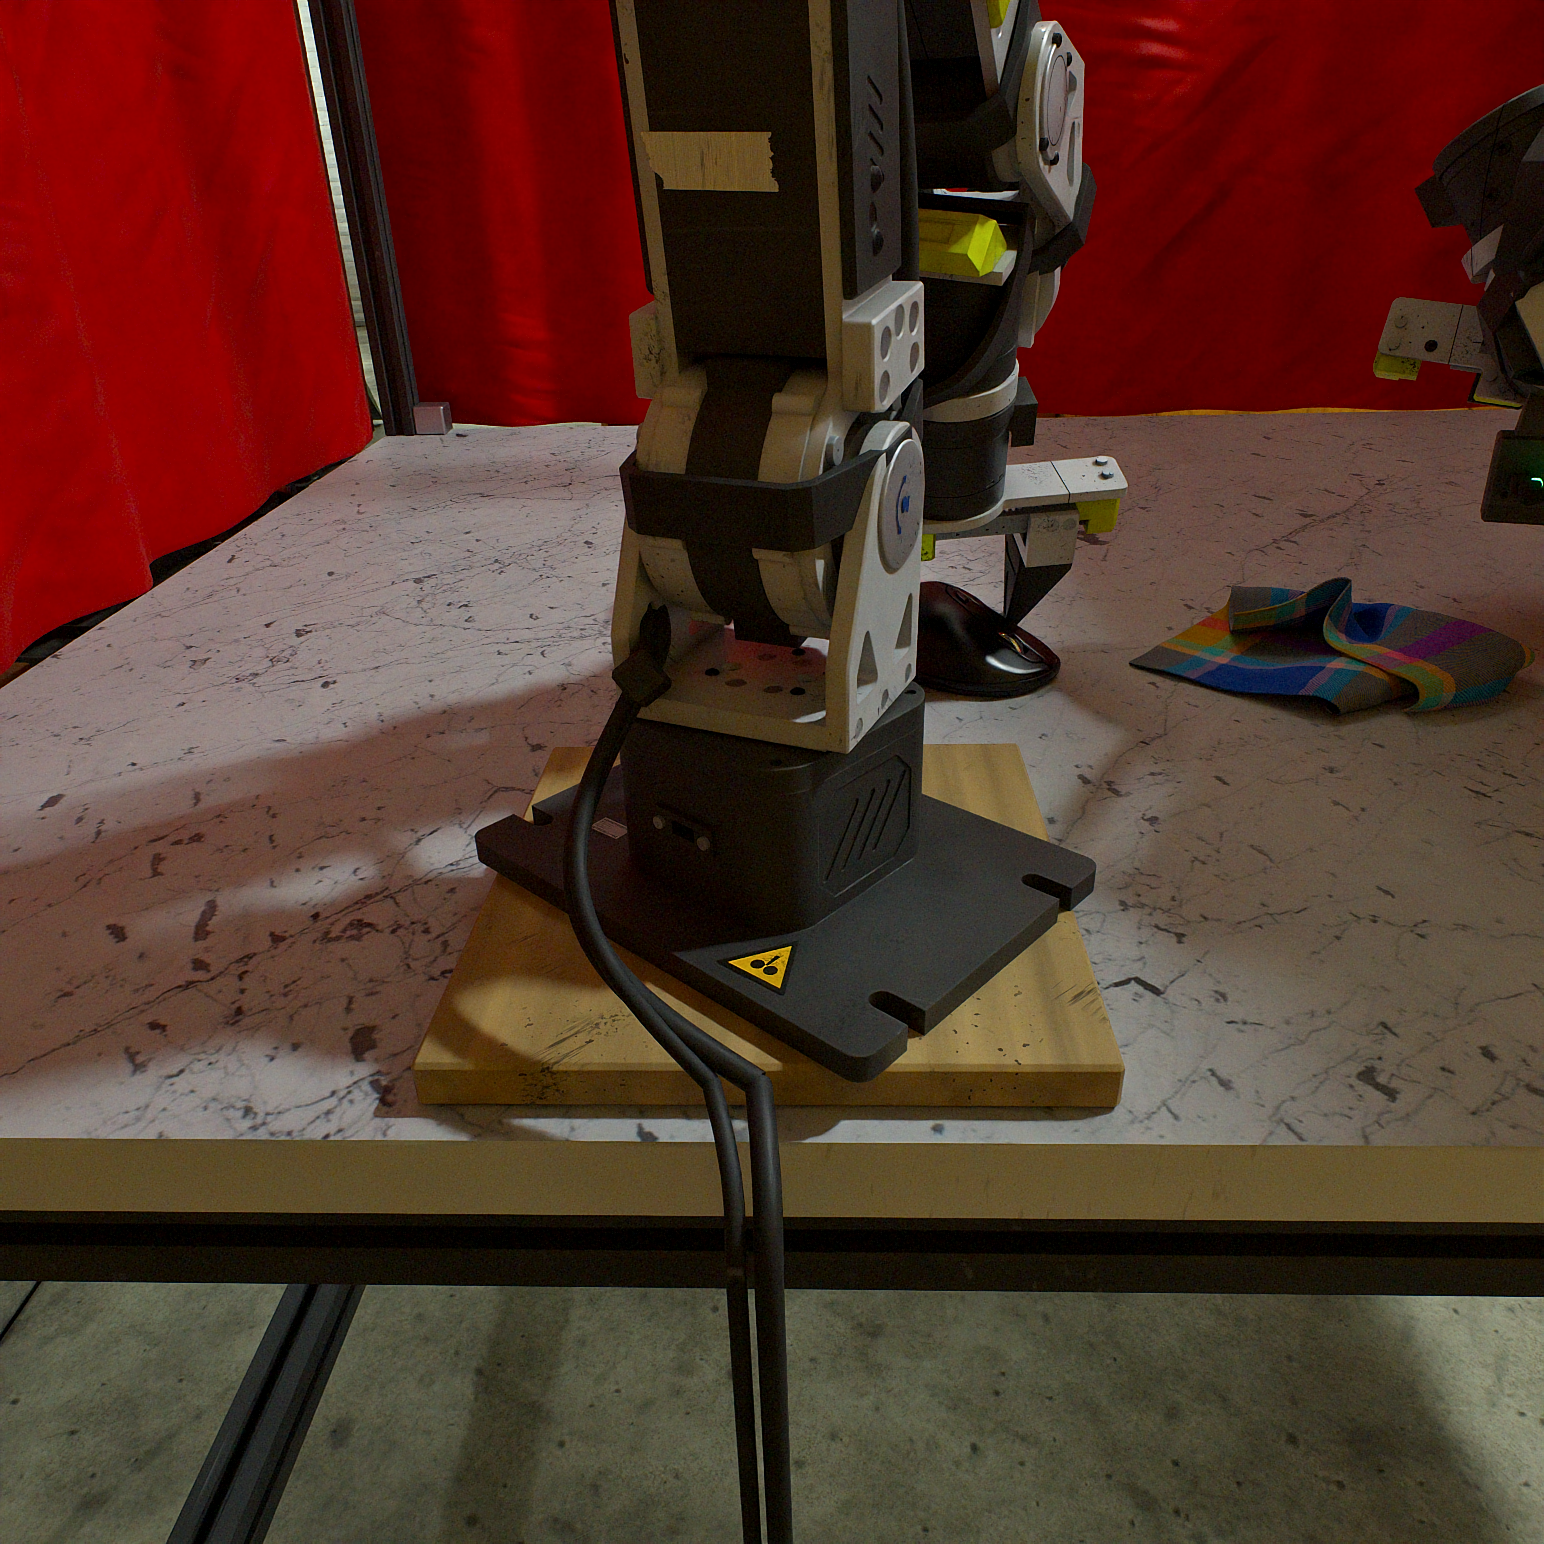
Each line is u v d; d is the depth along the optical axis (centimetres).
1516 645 54.9
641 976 35.6
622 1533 94.6
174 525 81.5
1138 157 104.0
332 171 756.2
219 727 55.9
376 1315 113.0
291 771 51.7
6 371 64.0
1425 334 60.0
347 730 55.3
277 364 95.8
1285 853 43.8
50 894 43.4
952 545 78.6
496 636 65.7
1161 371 113.4
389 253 108.3
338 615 69.4
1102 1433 100.9
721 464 31.8
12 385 64.4
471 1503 97.0
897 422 33.0
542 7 101.5
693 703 35.2
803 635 35.2
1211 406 115.9
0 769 52.6
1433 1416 101.5
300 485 372.9
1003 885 37.9
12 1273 36.7
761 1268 27.1
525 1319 112.2
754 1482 31.2
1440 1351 106.9
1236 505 85.5
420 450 108.5
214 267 86.3
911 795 38.2
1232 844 44.4
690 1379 106.3
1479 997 36.2
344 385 105.4
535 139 106.2
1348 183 106.2
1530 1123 31.6
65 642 251.7
